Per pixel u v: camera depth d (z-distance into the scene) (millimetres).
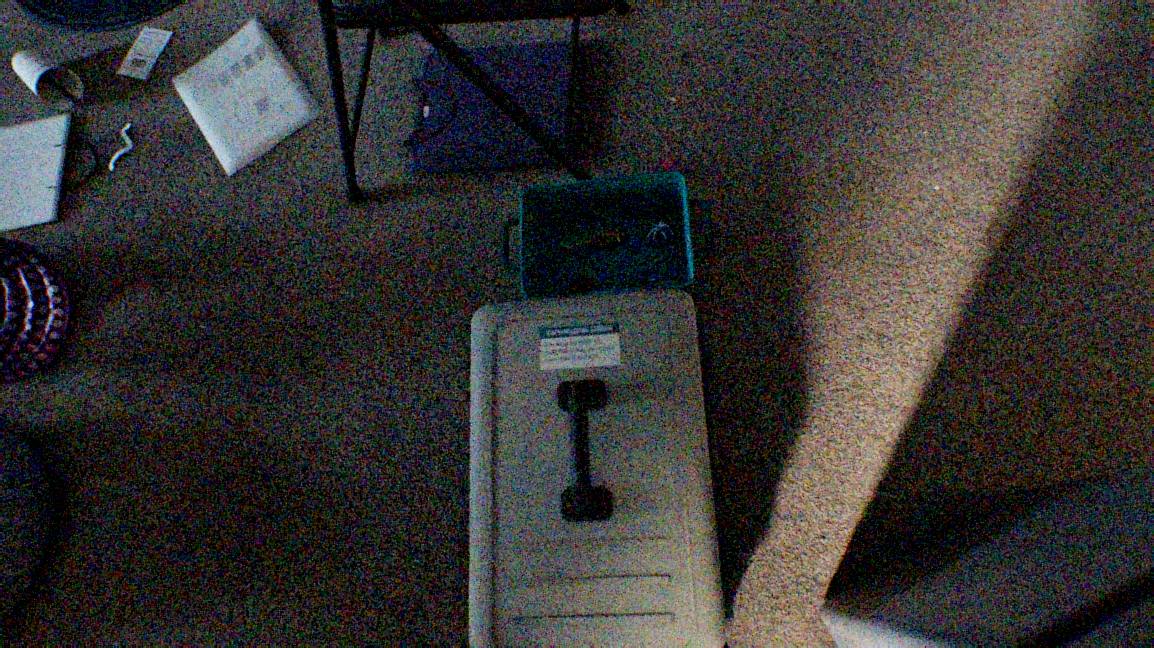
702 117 1263
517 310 890
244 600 1123
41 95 1486
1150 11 1196
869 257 1140
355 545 1123
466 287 1231
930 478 1027
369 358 1218
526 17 859
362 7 873
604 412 832
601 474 811
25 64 1456
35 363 1281
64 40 1561
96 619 1149
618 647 753
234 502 1175
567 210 1192
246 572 1136
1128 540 528
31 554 1132
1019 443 1023
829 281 1138
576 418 781
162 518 1185
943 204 1148
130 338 1302
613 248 1206
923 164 1174
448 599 1076
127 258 1357
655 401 827
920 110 1204
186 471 1205
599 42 1346
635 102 1293
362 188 1325
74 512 1213
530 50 1343
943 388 1062
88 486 1224
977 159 1163
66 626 1153
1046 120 1165
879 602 781
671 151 1252
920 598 698
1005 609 525
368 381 1205
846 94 1234
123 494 1209
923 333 1091
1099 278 1076
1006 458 1020
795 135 1225
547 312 881
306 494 1160
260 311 1278
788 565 1020
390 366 1207
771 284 1151
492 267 1235
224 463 1199
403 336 1221
